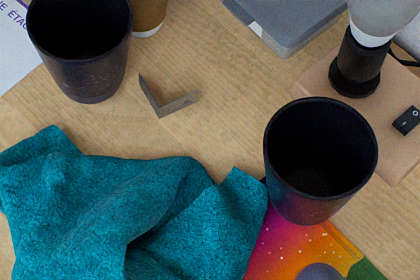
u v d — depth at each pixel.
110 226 0.610
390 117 0.702
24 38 0.761
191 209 0.653
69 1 0.693
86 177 0.674
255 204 0.671
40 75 0.744
